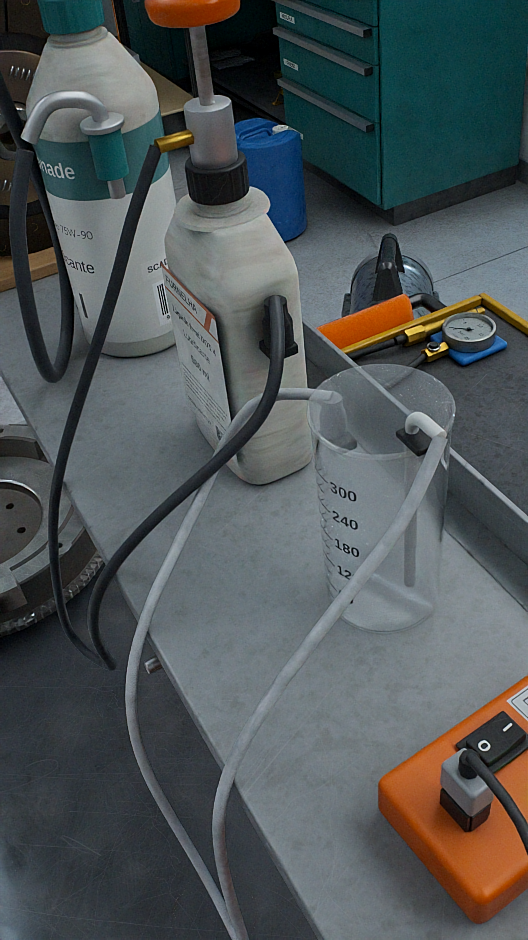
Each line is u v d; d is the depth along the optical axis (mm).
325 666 454
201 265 475
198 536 530
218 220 468
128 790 779
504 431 1137
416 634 464
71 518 944
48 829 758
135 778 787
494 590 480
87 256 618
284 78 3509
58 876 727
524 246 3156
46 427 622
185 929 686
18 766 806
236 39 4584
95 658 698
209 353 508
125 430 611
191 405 587
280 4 3323
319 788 406
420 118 3128
